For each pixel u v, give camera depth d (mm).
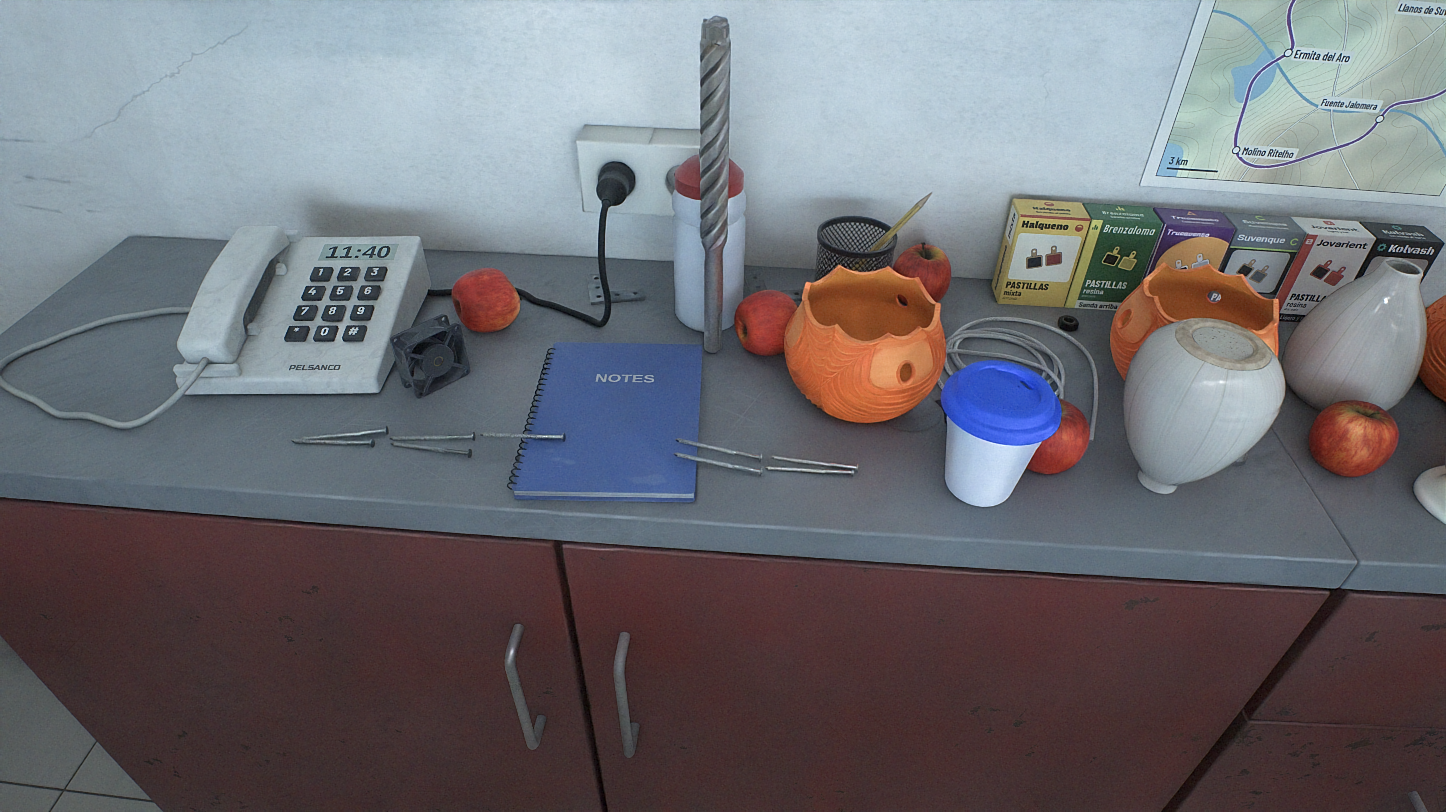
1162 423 615
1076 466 717
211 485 674
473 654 798
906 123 861
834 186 911
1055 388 804
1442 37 763
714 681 798
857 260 899
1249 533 658
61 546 739
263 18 833
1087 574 666
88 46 861
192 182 958
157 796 1081
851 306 805
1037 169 882
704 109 677
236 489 672
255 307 790
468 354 825
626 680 808
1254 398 581
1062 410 690
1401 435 760
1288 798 881
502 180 933
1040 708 792
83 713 946
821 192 917
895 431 748
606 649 776
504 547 692
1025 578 673
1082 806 914
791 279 953
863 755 870
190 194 968
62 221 1003
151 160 943
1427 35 764
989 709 799
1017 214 863
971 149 874
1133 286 897
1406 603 665
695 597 717
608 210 896
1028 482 700
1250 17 768
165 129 917
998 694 781
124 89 889
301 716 904
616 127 879
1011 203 909
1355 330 721
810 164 897
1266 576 653
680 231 798
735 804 962
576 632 764
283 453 706
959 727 823
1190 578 660
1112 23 784
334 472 689
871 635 735
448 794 1000
